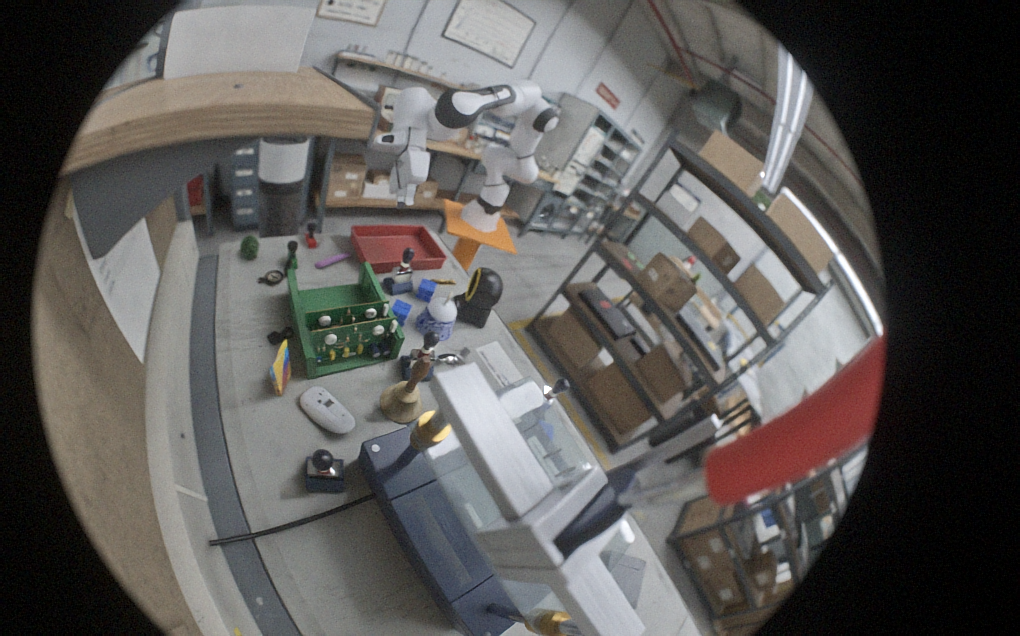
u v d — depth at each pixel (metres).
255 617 0.183
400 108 0.551
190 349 0.390
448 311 0.628
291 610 0.219
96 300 0.134
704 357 1.286
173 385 0.281
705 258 1.150
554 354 2.115
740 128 2.618
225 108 0.095
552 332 2.213
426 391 0.565
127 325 0.203
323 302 0.594
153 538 0.123
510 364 0.703
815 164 1.280
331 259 0.680
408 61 1.614
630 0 1.499
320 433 0.426
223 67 0.180
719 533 1.055
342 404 0.477
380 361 0.562
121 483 0.114
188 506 0.201
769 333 0.898
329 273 0.667
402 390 0.480
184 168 0.143
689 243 1.208
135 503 0.123
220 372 0.403
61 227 0.063
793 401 2.625
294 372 0.474
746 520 1.069
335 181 2.019
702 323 2.931
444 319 0.627
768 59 0.762
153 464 0.188
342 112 0.140
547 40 1.944
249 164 1.400
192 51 0.131
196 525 0.197
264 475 0.340
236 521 0.270
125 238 0.194
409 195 0.612
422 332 0.654
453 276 0.851
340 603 0.258
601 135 2.702
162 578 0.097
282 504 0.325
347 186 2.097
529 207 3.453
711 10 0.793
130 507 0.112
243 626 0.144
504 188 1.157
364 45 1.471
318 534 0.319
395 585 0.307
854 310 1.488
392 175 0.681
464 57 1.900
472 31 1.674
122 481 0.117
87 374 0.108
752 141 2.528
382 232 0.831
